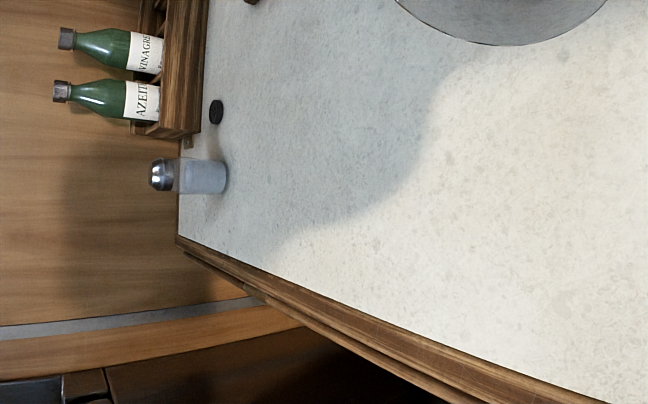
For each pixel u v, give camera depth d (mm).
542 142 141
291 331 701
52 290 467
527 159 146
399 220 201
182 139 542
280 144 308
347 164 238
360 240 226
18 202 439
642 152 112
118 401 423
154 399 437
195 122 469
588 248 126
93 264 500
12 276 436
